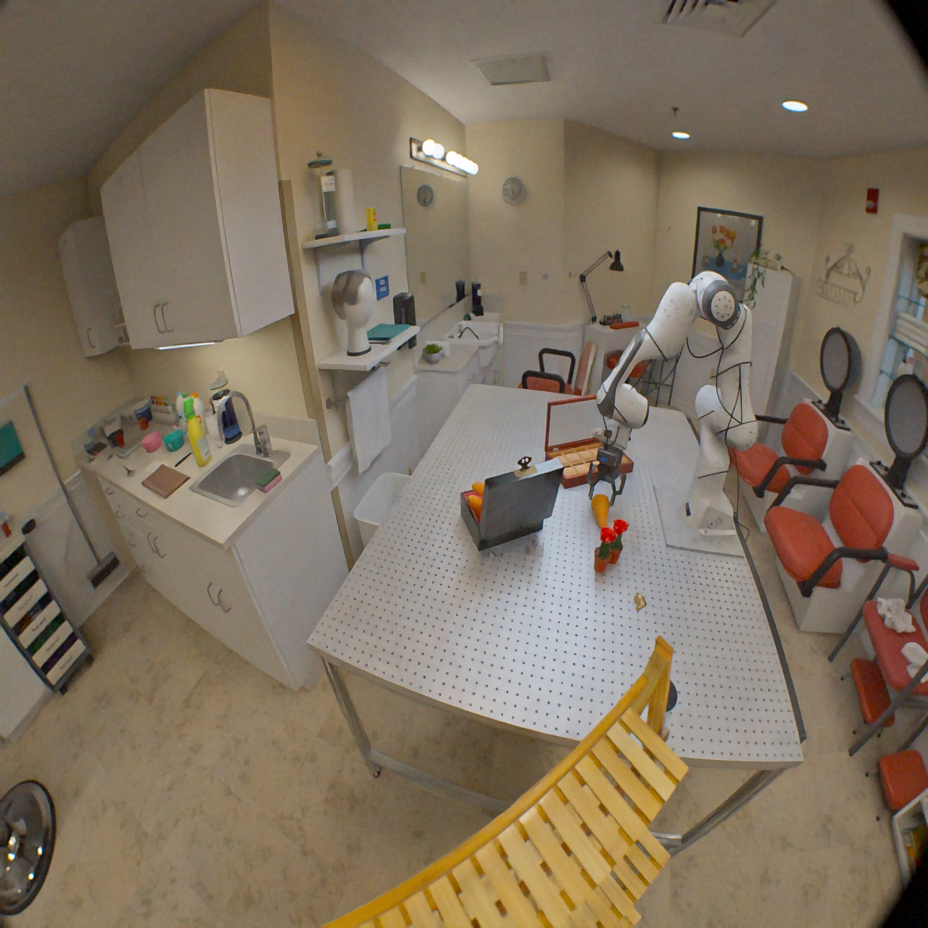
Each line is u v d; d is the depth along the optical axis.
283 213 1.147
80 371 1.721
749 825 0.856
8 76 0.393
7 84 0.415
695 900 0.734
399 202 1.931
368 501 1.872
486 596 0.967
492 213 3.096
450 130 2.512
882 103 0.585
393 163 1.798
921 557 0.855
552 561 1.043
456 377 2.317
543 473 0.955
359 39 1.222
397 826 1.135
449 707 0.745
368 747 1.183
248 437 1.665
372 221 1.426
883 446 1.239
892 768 0.597
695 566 0.946
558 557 1.053
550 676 0.764
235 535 1.124
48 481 1.555
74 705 1.310
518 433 1.658
